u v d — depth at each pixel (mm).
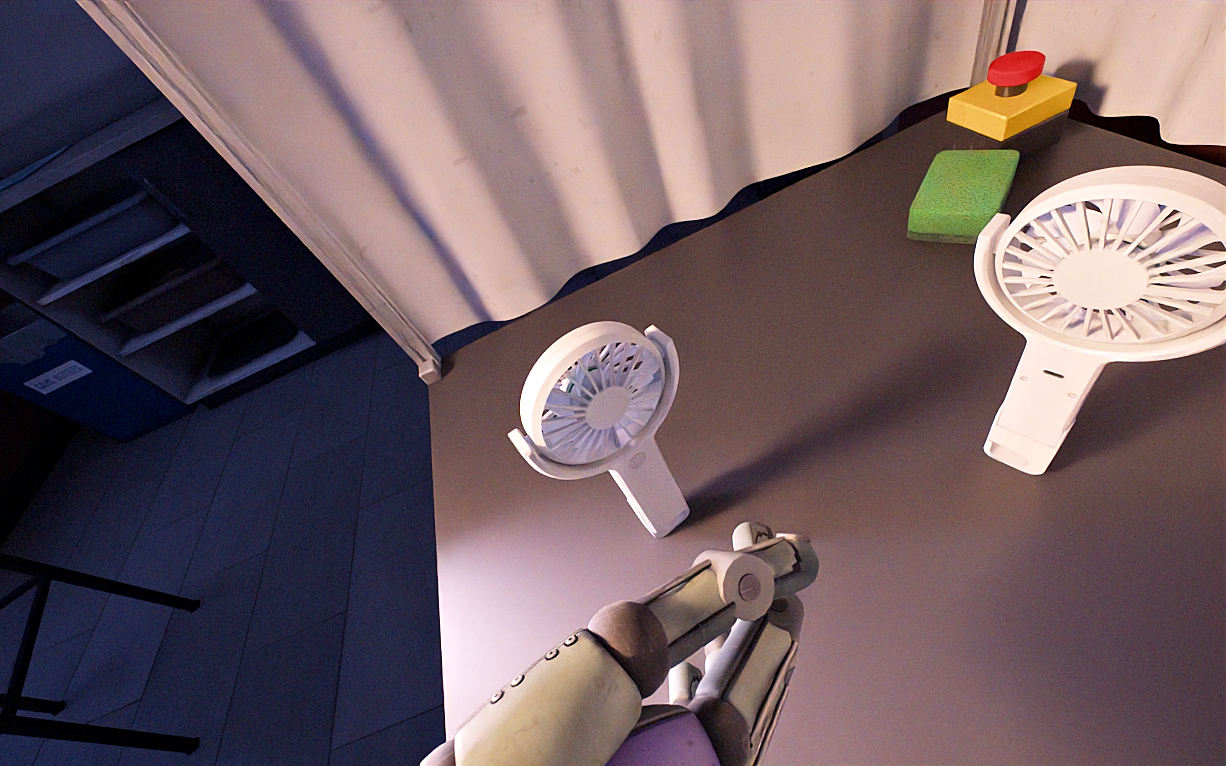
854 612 295
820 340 426
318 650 1239
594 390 244
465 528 426
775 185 1682
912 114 938
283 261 1749
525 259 547
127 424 2145
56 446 2356
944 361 376
